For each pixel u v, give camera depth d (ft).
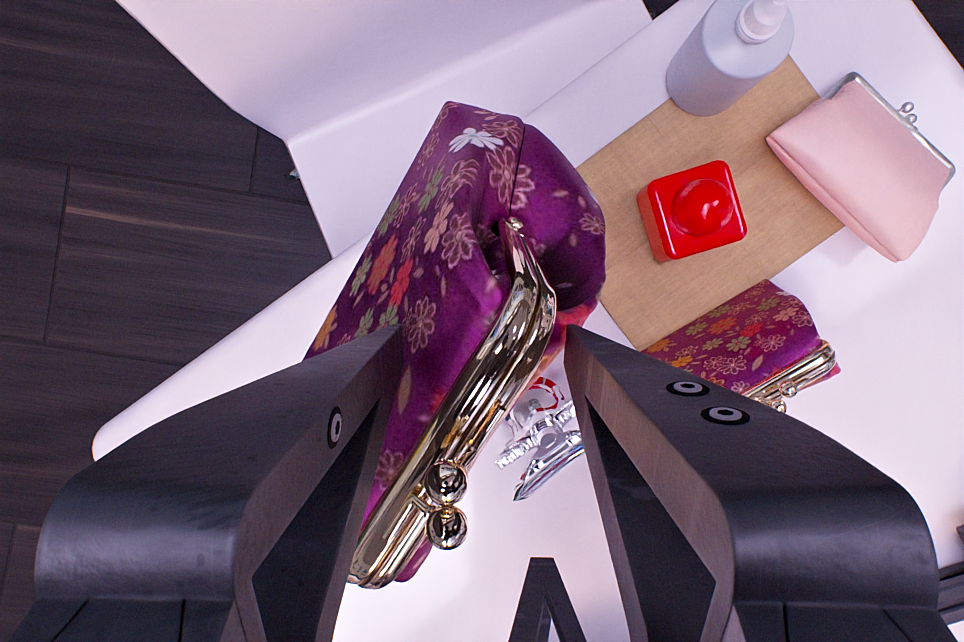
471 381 0.443
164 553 0.231
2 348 4.032
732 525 0.231
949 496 1.447
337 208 2.516
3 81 4.002
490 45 2.499
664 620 0.332
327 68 2.123
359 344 0.419
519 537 1.467
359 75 2.277
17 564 4.052
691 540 0.265
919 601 0.231
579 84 1.454
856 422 1.448
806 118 1.300
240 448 0.273
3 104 4.004
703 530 0.253
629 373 0.365
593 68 1.461
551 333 0.449
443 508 0.429
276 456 0.267
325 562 0.353
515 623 0.942
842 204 1.321
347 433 0.356
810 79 1.437
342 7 1.900
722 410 0.307
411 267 0.538
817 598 0.231
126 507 0.236
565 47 2.516
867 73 1.434
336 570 0.356
